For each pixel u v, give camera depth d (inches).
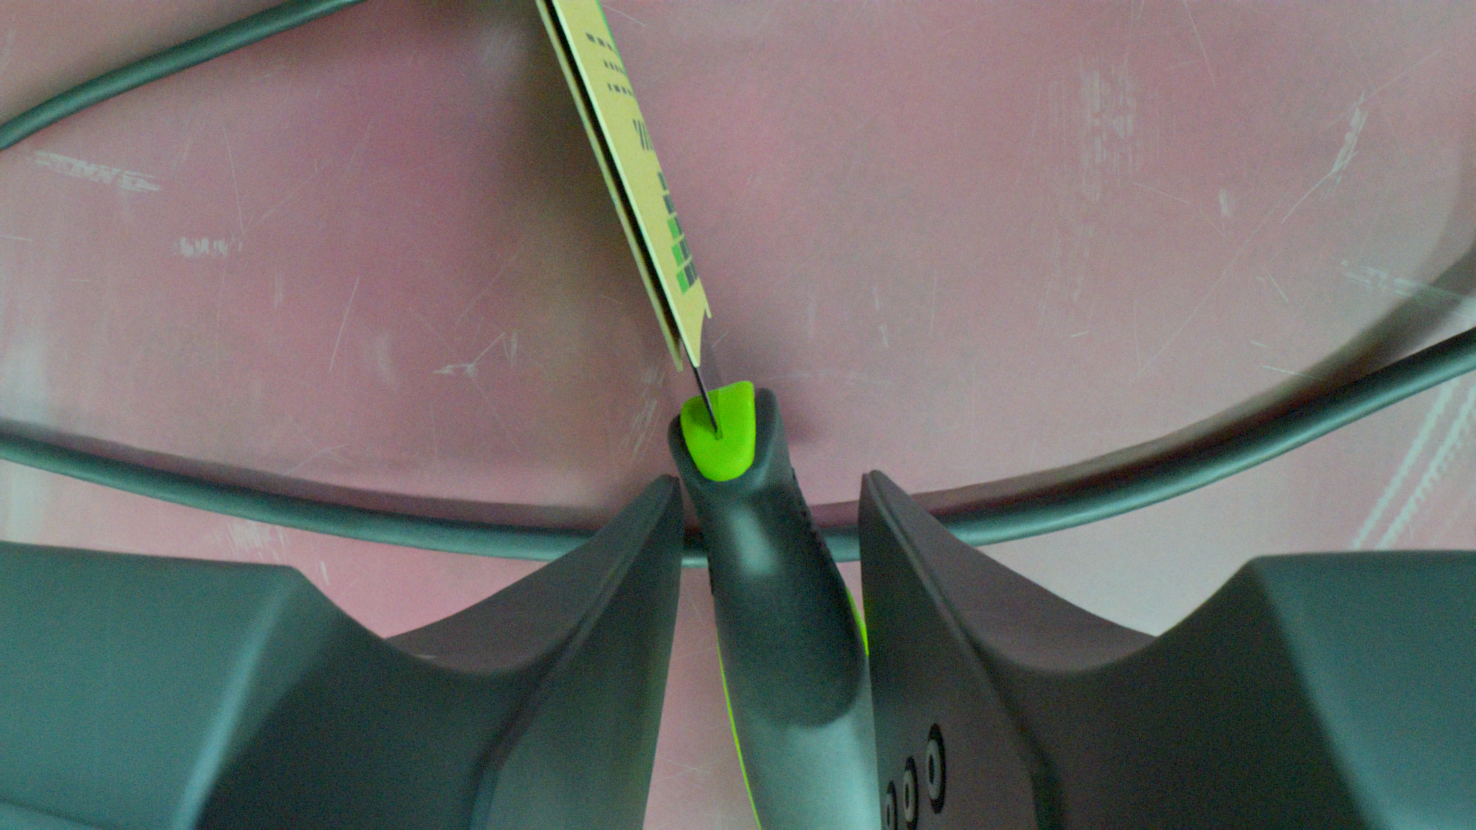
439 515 6.86
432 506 6.86
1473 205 4.59
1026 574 5.73
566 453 6.54
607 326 6.37
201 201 7.14
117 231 7.39
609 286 6.34
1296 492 5.10
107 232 7.42
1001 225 5.57
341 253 6.86
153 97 7.18
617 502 6.48
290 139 6.88
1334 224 4.87
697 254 6.16
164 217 7.25
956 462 5.81
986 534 5.57
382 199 6.72
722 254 6.11
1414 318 4.76
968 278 5.67
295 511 6.93
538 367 6.54
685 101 6.07
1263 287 5.06
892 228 5.78
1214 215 5.12
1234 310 5.14
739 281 6.10
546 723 2.72
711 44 5.98
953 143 5.61
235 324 7.16
